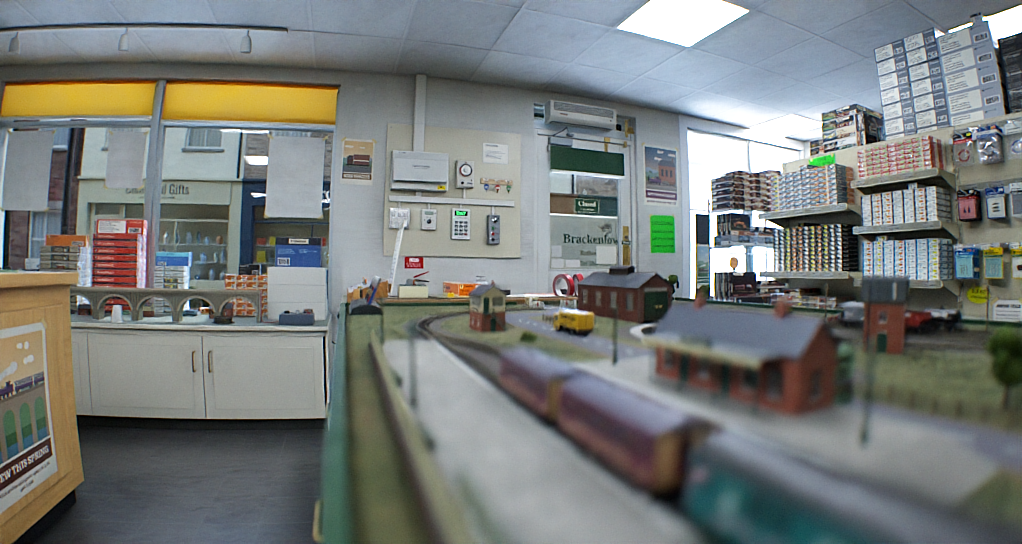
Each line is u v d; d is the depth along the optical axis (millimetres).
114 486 1613
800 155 5010
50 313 1329
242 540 1414
